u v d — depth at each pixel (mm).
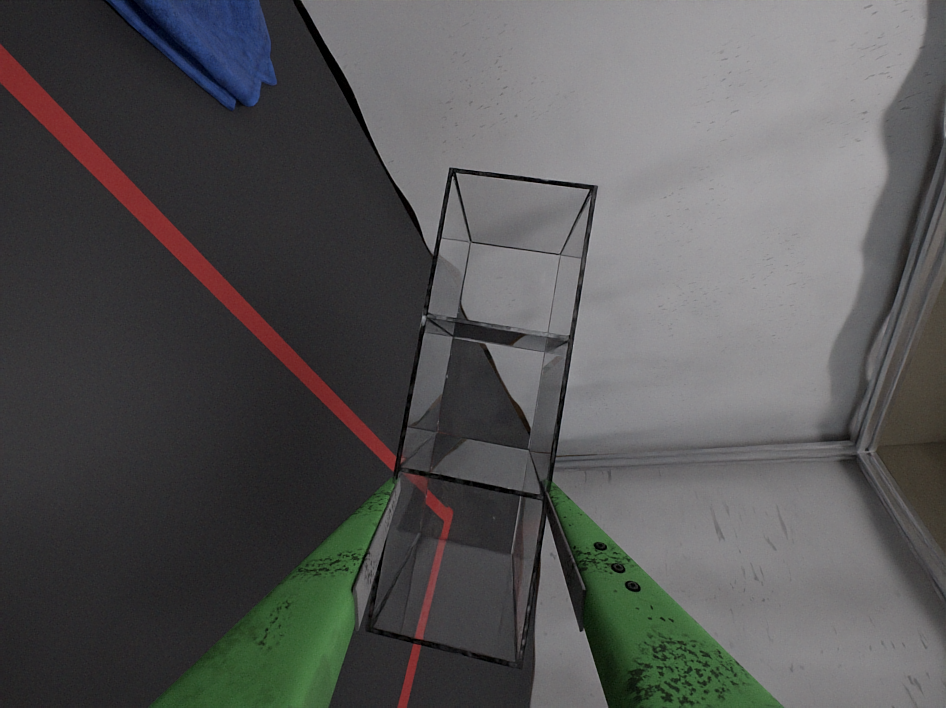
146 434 253
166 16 288
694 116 478
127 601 228
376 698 387
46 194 229
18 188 218
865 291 589
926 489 1534
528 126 526
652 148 508
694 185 547
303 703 82
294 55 451
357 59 520
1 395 198
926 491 1530
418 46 496
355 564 124
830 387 732
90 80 259
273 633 97
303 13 719
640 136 505
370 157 560
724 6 409
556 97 494
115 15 281
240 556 293
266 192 378
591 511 945
